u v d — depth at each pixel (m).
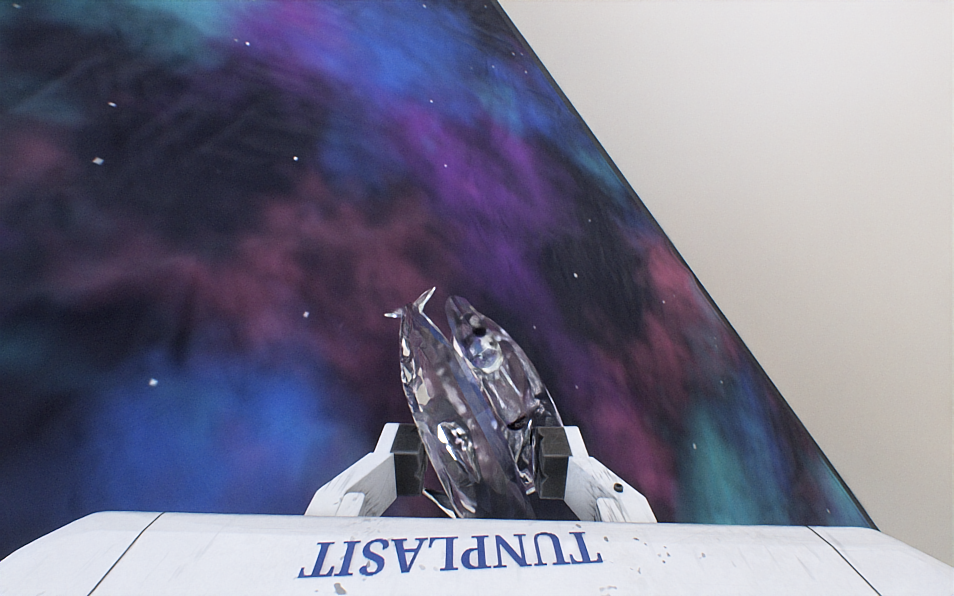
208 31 0.319
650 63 0.509
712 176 0.505
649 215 0.572
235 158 0.283
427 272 0.325
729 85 0.459
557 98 0.585
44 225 0.210
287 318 0.253
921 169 0.378
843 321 0.462
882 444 0.478
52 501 0.170
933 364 0.421
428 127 0.406
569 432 0.131
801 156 0.437
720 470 0.403
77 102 0.245
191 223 0.248
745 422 0.464
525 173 0.458
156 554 0.079
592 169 0.544
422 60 0.453
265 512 0.205
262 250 0.258
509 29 0.605
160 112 0.269
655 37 0.495
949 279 0.391
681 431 0.399
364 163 0.342
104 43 0.271
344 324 0.270
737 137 0.472
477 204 0.392
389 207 0.334
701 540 0.083
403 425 0.133
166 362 0.211
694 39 0.467
